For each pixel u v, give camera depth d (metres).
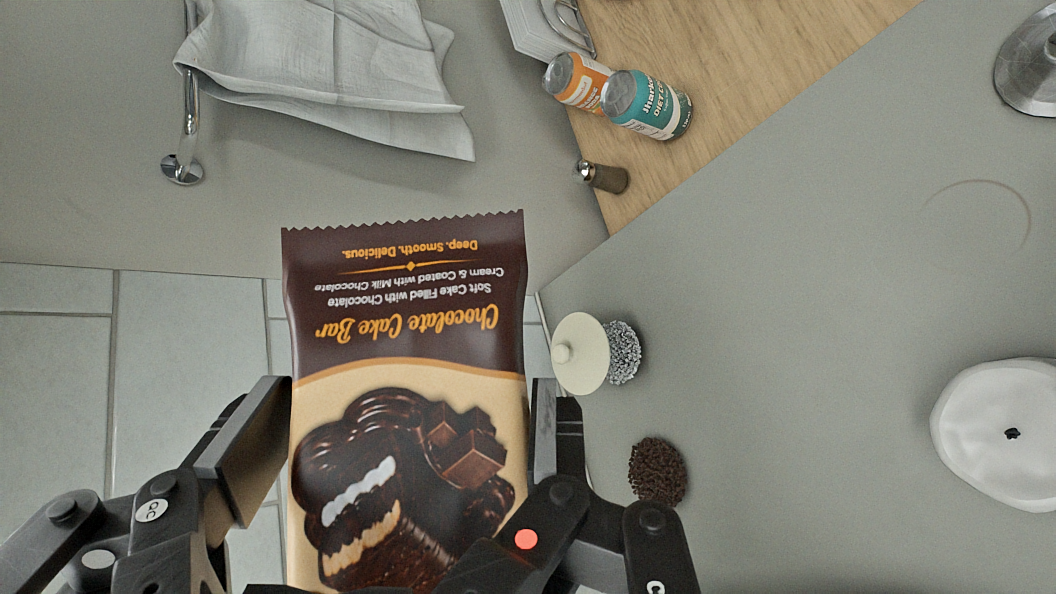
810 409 0.408
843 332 0.392
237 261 0.466
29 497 0.327
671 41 0.721
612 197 0.792
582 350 0.493
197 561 0.101
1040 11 0.313
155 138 0.472
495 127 0.773
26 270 0.376
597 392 0.580
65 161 0.421
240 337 0.440
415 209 0.614
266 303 0.467
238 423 0.137
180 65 0.454
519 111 0.828
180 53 0.445
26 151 0.408
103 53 0.478
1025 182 0.319
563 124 0.888
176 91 0.504
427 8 0.805
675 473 0.499
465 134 0.662
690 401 0.490
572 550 0.112
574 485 0.116
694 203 0.496
